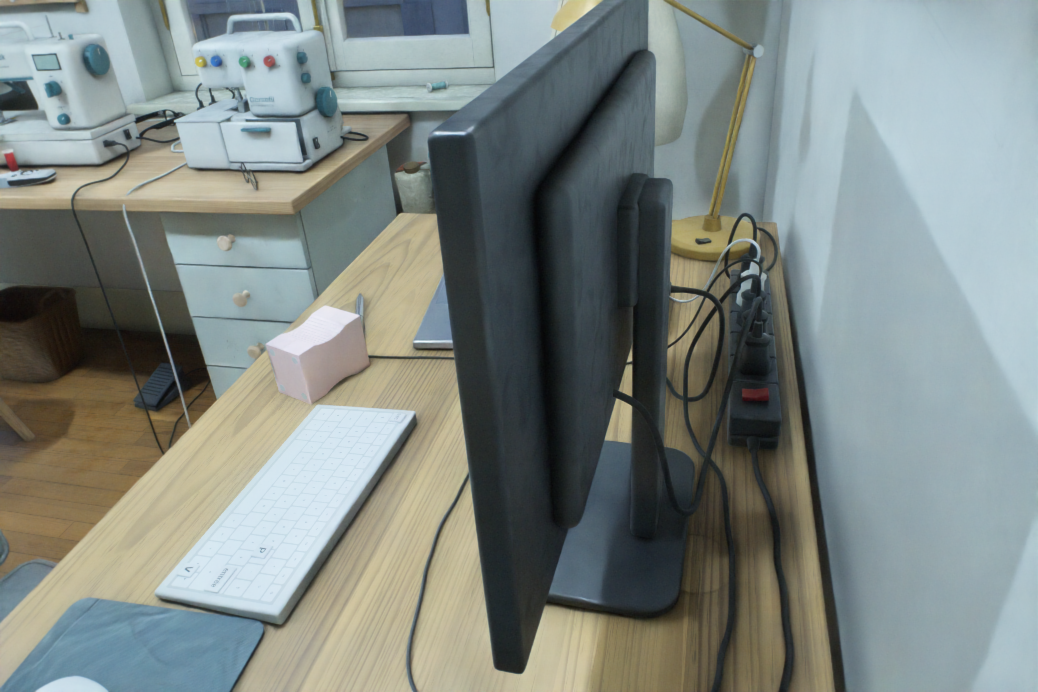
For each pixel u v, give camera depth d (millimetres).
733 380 857
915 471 473
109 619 667
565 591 651
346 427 875
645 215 543
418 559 711
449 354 1027
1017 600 312
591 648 615
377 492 796
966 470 383
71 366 2556
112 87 1881
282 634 647
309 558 698
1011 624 317
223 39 1682
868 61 703
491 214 323
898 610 490
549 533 489
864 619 582
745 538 707
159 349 2638
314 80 1705
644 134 648
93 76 1819
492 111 321
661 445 606
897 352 536
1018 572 313
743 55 1865
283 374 947
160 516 785
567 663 605
